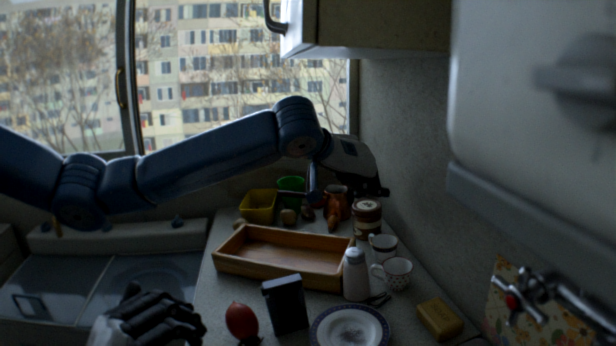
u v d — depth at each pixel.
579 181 0.114
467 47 0.177
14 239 0.503
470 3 0.170
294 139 0.450
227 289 0.541
